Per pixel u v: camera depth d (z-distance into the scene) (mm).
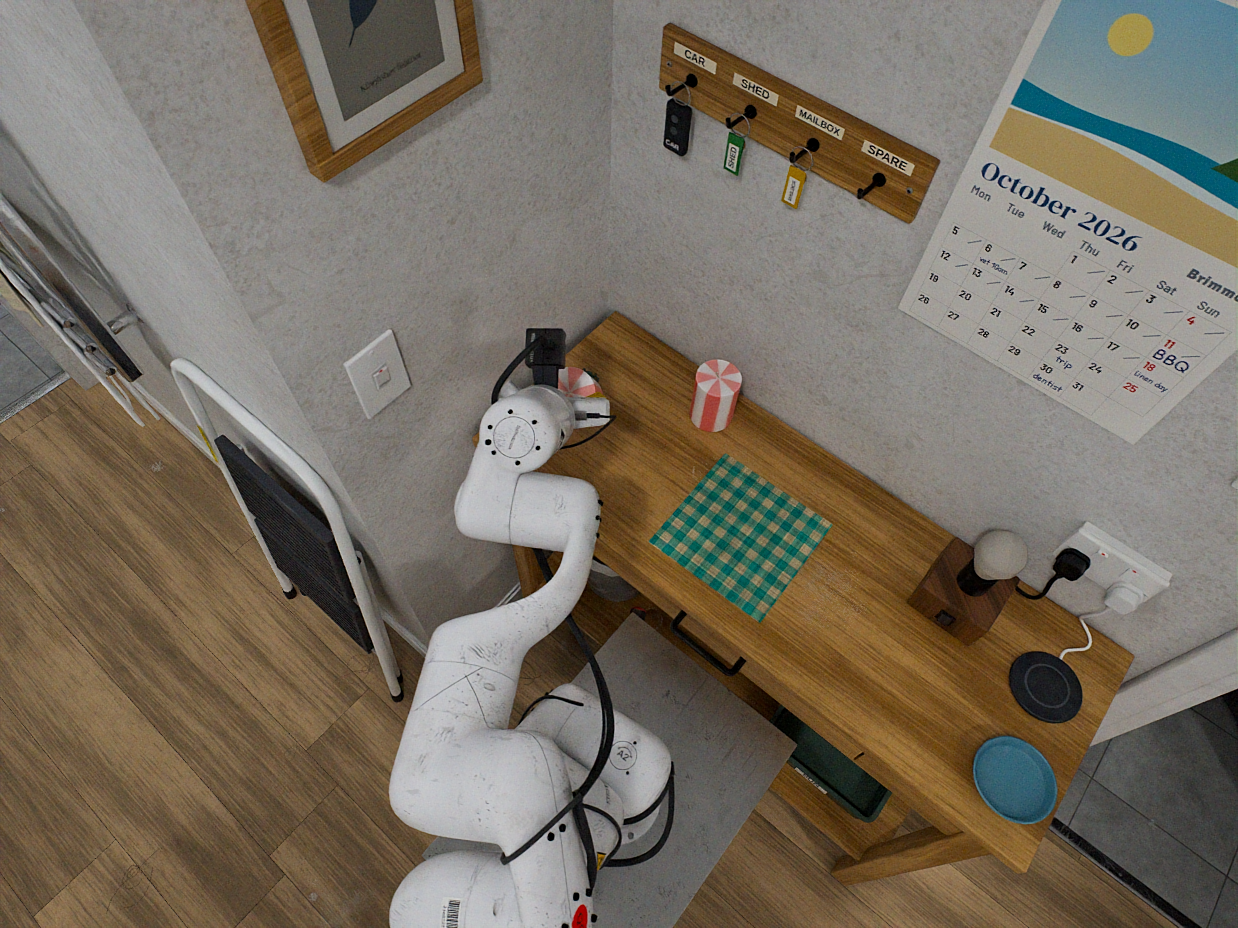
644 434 1288
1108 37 655
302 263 823
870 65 809
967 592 1087
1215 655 1010
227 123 673
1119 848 1736
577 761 920
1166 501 926
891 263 957
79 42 584
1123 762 1828
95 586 1958
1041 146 747
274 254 789
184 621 1921
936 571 1106
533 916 605
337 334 925
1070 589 1132
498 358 1239
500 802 600
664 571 1168
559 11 907
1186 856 1733
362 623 1580
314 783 1747
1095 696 1096
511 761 612
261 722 1809
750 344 1239
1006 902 1676
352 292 905
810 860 1703
